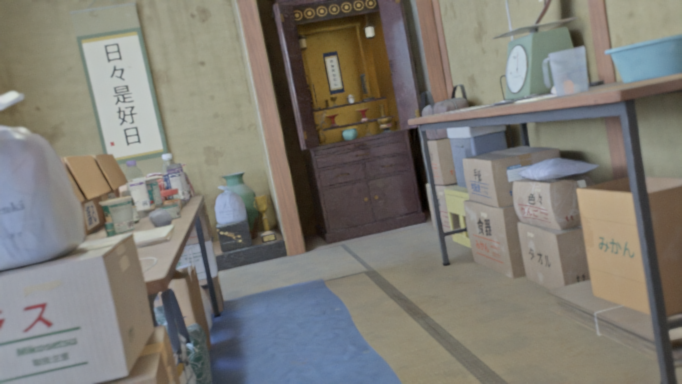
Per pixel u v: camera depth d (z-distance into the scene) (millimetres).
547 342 1979
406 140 4360
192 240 3021
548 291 2235
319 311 2760
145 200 2386
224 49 4633
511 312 2305
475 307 2433
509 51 2760
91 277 868
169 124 4600
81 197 1992
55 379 872
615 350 1836
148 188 2584
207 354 2102
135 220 2207
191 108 4619
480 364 1909
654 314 1547
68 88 4471
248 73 4295
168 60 4572
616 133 2526
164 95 4582
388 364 2041
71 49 4459
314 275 3467
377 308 2655
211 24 4607
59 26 4437
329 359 2172
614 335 1911
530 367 1826
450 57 4116
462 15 3795
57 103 4465
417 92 4180
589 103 1563
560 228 2338
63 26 4442
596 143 2697
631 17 2323
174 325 1698
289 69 4023
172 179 2486
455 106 3693
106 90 4479
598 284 2071
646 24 2253
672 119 2221
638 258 1857
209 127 4649
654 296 1536
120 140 4515
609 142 2584
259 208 4225
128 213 1983
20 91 4421
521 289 2546
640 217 1521
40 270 862
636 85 1512
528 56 2586
